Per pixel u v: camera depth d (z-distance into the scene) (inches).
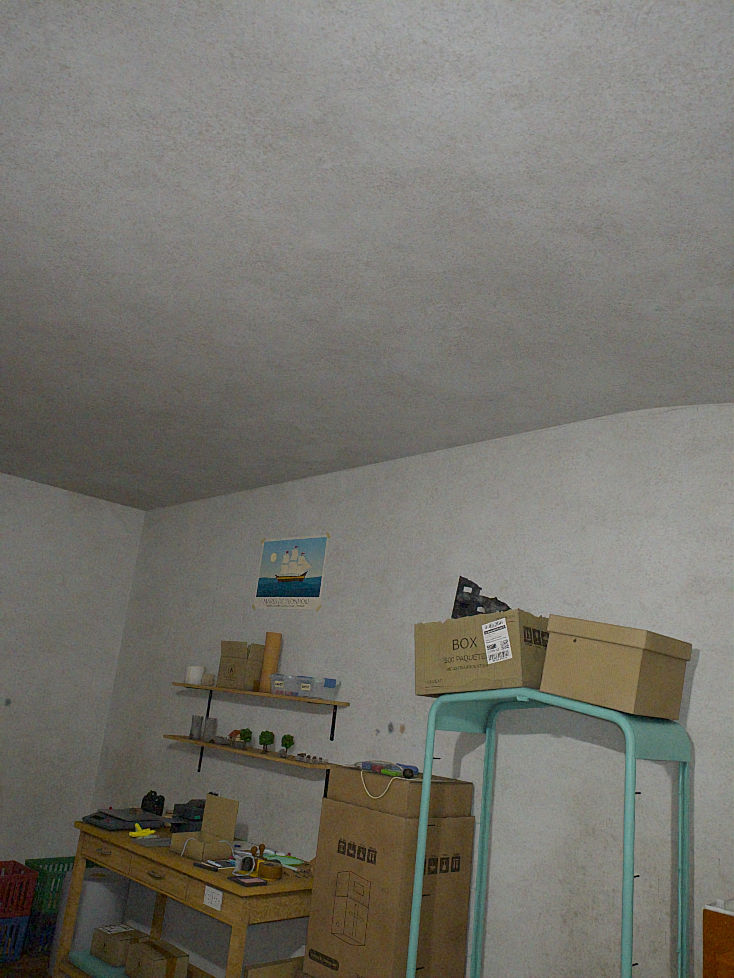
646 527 123.92
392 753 147.63
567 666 107.53
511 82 61.86
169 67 68.15
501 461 147.12
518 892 123.49
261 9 59.60
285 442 162.73
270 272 99.35
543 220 80.26
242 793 173.84
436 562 151.89
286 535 185.98
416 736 144.75
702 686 112.09
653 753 101.46
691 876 106.96
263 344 119.37
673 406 125.93
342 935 122.75
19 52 68.59
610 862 114.85
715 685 110.91
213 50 65.14
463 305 102.81
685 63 56.60
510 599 138.06
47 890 187.70
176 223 90.96
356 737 154.83
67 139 78.80
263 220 88.85
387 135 71.59
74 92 72.53
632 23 54.07
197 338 119.44
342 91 66.90
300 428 153.76
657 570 120.93
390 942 116.22
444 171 75.30
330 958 123.37
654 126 63.56
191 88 70.31
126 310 112.78
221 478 193.49
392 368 123.47
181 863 141.88
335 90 66.95
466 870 127.88
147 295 107.98
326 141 74.35
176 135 76.76
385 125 70.23
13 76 71.35
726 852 104.76
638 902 110.83
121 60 68.19
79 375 137.85
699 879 106.19
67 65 69.48
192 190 84.80
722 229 75.68
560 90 61.66
